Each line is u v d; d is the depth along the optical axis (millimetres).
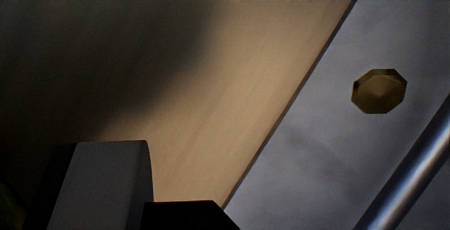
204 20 112
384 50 114
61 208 77
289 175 122
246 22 112
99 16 111
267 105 118
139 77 115
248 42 114
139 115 118
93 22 112
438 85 116
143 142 87
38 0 110
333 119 118
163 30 112
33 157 120
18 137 119
